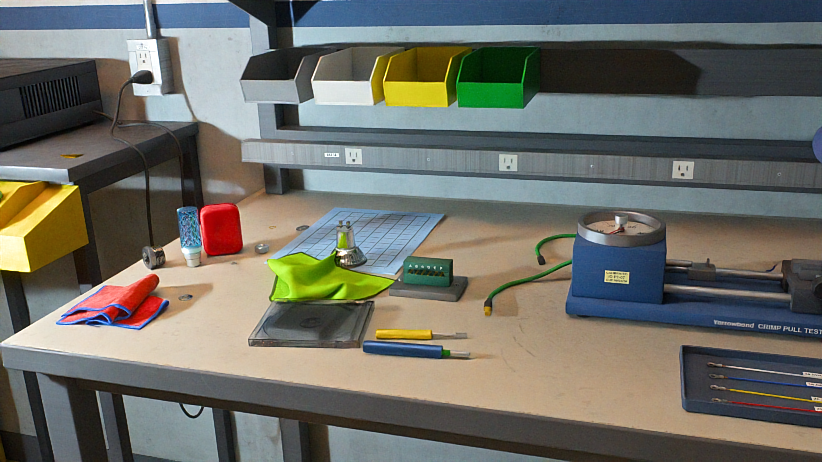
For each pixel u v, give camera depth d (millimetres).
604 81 1327
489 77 1378
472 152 1417
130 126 1591
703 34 1325
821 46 1279
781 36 1291
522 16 1403
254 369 913
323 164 1514
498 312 1040
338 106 1565
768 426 770
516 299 1078
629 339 954
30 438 2153
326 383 878
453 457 1760
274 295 1109
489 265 1201
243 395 909
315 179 1634
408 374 890
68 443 1067
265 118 1567
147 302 1082
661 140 1356
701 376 858
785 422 770
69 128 1641
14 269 1245
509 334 978
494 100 1209
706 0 1307
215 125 1663
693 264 1021
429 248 1282
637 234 979
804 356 900
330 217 1448
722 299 995
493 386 859
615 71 1316
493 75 1375
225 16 1575
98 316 1040
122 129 1612
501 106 1212
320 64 1305
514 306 1056
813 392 819
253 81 1311
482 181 1527
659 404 814
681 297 1005
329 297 1096
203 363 931
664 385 850
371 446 1818
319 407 882
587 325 994
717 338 949
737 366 876
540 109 1448
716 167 1300
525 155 1390
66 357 974
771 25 1290
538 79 1339
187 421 1964
